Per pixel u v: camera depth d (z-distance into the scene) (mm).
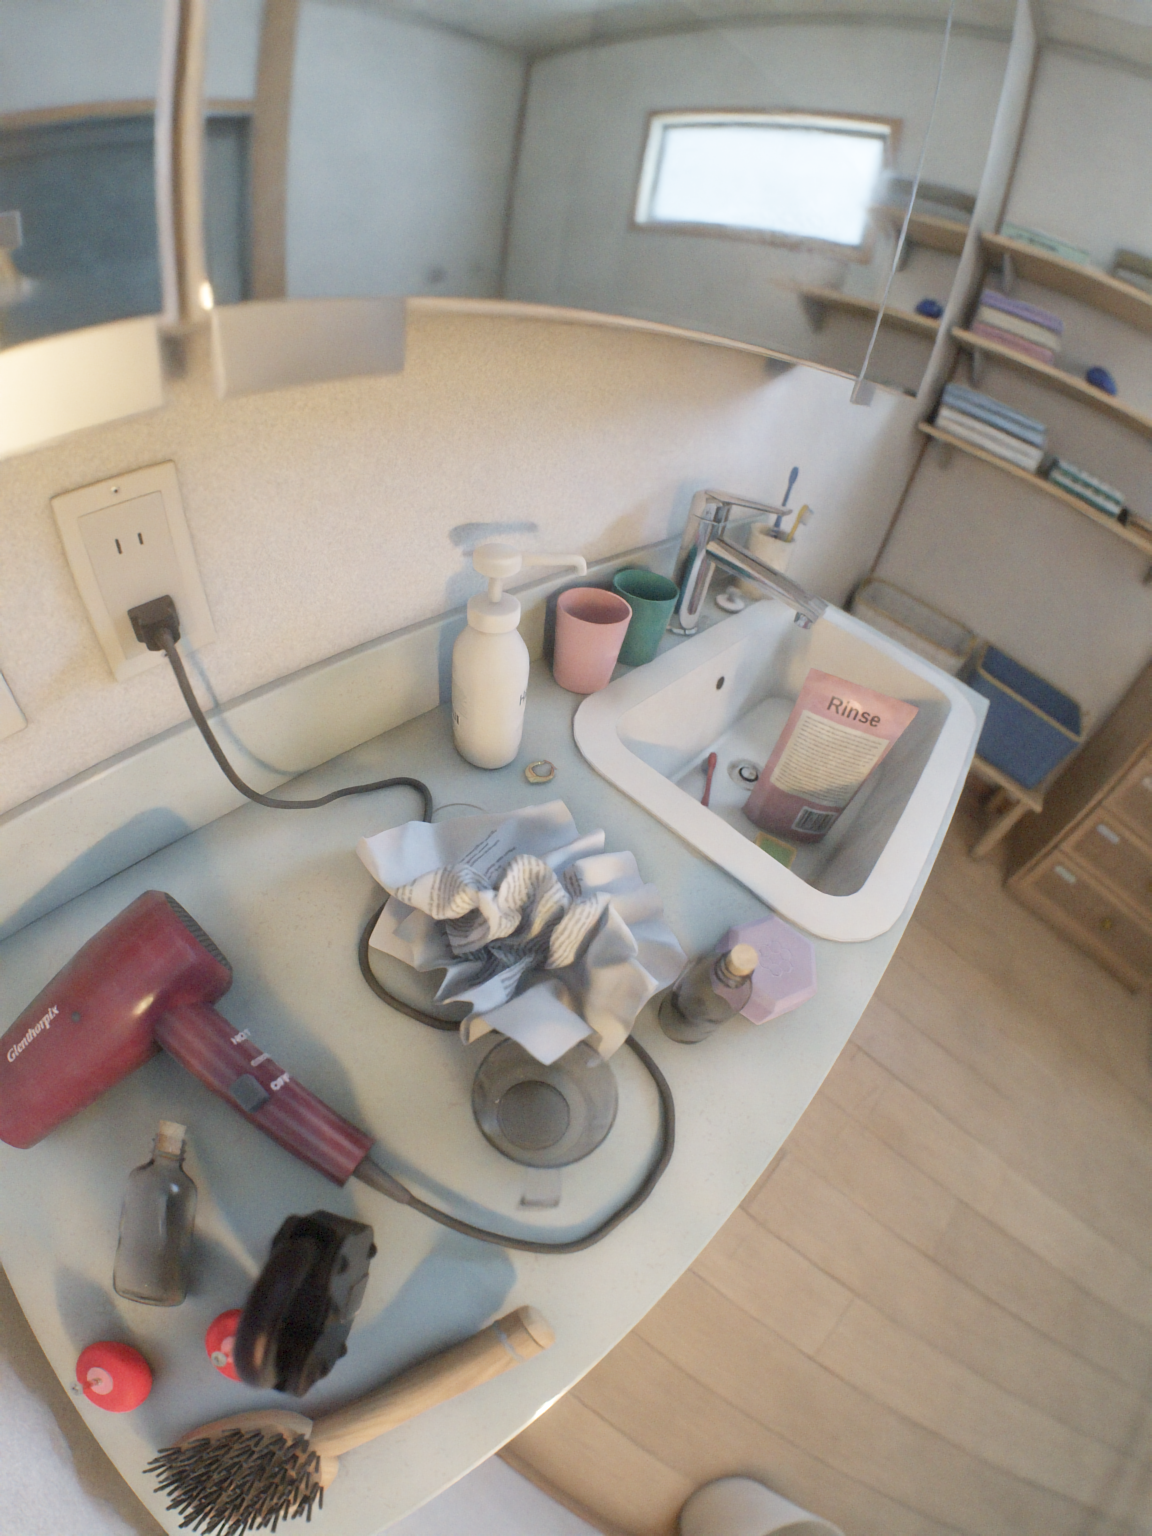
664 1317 673
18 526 196
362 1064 287
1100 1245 644
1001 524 1361
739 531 772
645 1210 244
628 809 459
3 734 236
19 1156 189
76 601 243
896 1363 559
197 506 269
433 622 459
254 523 303
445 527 418
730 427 615
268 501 301
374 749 473
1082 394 891
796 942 344
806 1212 819
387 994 317
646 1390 568
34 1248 155
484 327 325
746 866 424
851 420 882
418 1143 259
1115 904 1160
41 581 221
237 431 260
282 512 313
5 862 262
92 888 330
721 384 549
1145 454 927
